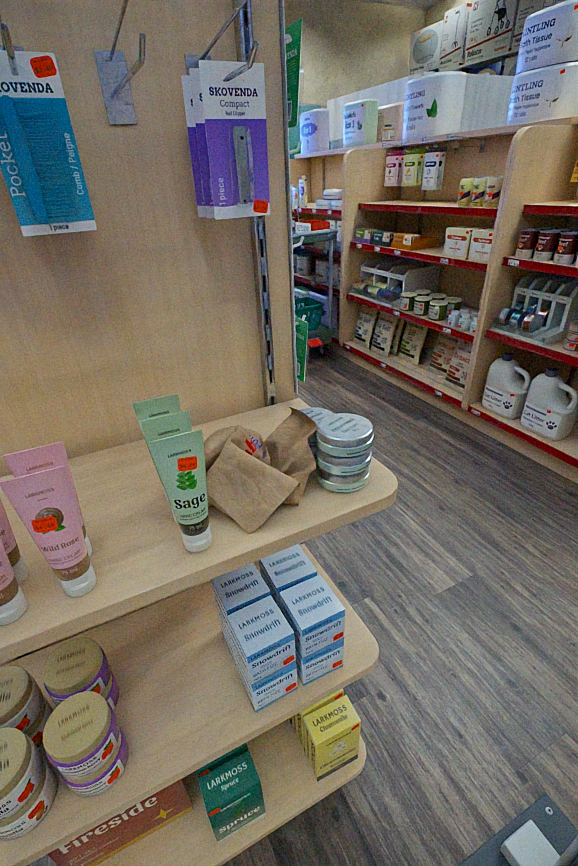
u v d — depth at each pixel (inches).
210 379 27.51
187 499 16.81
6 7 16.60
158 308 24.12
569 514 67.30
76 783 21.90
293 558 28.61
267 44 20.85
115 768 22.80
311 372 120.55
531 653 48.53
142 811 31.00
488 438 87.11
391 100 135.73
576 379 84.06
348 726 33.01
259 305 26.25
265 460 20.92
